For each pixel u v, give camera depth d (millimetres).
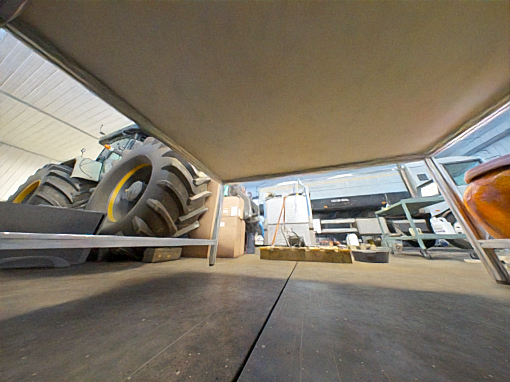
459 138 794
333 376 204
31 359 230
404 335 295
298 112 685
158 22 407
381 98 617
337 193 5108
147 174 2032
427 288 605
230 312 388
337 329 314
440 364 225
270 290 568
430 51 465
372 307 423
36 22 408
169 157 1573
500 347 262
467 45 450
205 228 1841
